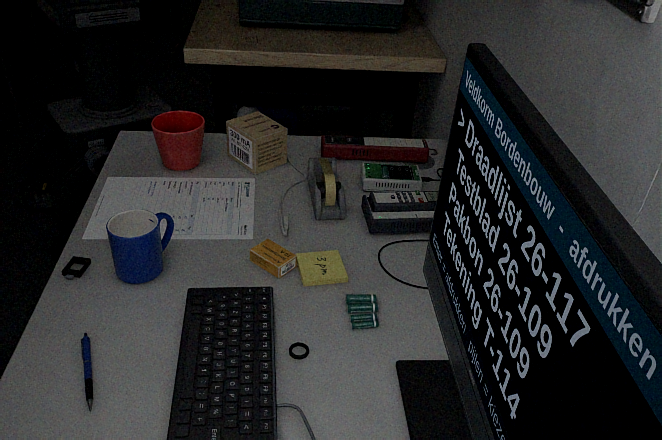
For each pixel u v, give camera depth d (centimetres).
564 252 49.9
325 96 161.7
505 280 62.5
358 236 112.0
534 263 55.6
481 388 69.3
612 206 46.5
